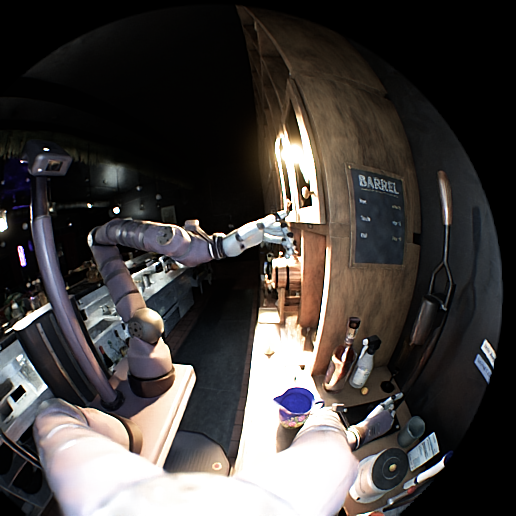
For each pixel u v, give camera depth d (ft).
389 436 0.748
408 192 0.841
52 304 0.989
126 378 1.808
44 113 1.958
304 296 2.678
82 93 2.524
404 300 1.250
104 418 0.913
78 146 4.751
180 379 1.781
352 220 1.164
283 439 1.240
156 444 1.067
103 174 12.848
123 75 2.520
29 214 10.829
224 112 6.917
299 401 1.473
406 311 1.275
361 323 1.502
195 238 1.387
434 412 0.430
